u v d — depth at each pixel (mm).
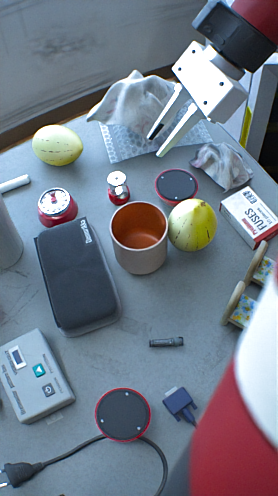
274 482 92
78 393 517
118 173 623
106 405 471
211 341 543
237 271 593
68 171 702
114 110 651
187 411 487
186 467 136
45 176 700
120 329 559
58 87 1674
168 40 1755
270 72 699
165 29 1691
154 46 1748
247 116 843
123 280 595
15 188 691
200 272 595
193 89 501
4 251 575
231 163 639
